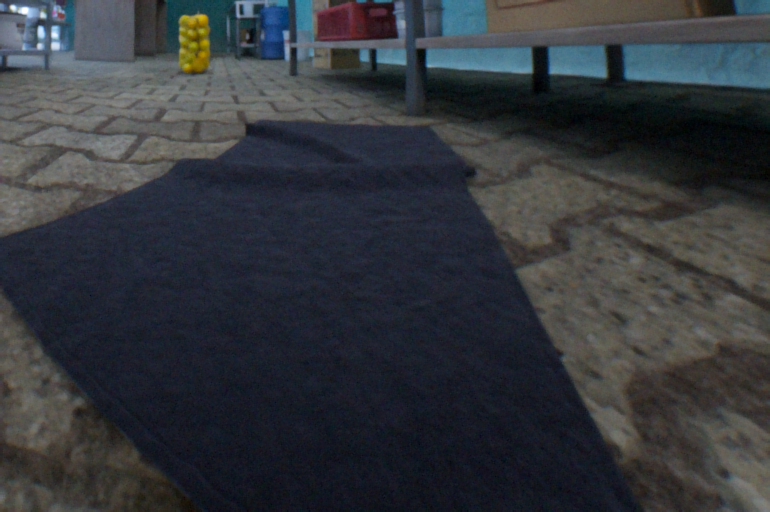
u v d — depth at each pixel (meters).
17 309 0.143
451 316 0.096
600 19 0.229
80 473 0.052
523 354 0.055
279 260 0.201
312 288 0.160
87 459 0.058
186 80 1.640
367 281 0.152
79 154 0.494
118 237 0.249
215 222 0.276
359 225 0.228
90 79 1.607
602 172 0.149
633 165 0.132
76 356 0.112
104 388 0.092
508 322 0.074
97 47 3.287
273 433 0.064
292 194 0.319
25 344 0.118
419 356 0.080
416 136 0.440
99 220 0.279
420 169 0.288
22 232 0.240
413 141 0.419
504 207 0.178
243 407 0.079
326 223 0.245
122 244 0.238
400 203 0.247
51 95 1.064
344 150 0.414
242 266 0.200
